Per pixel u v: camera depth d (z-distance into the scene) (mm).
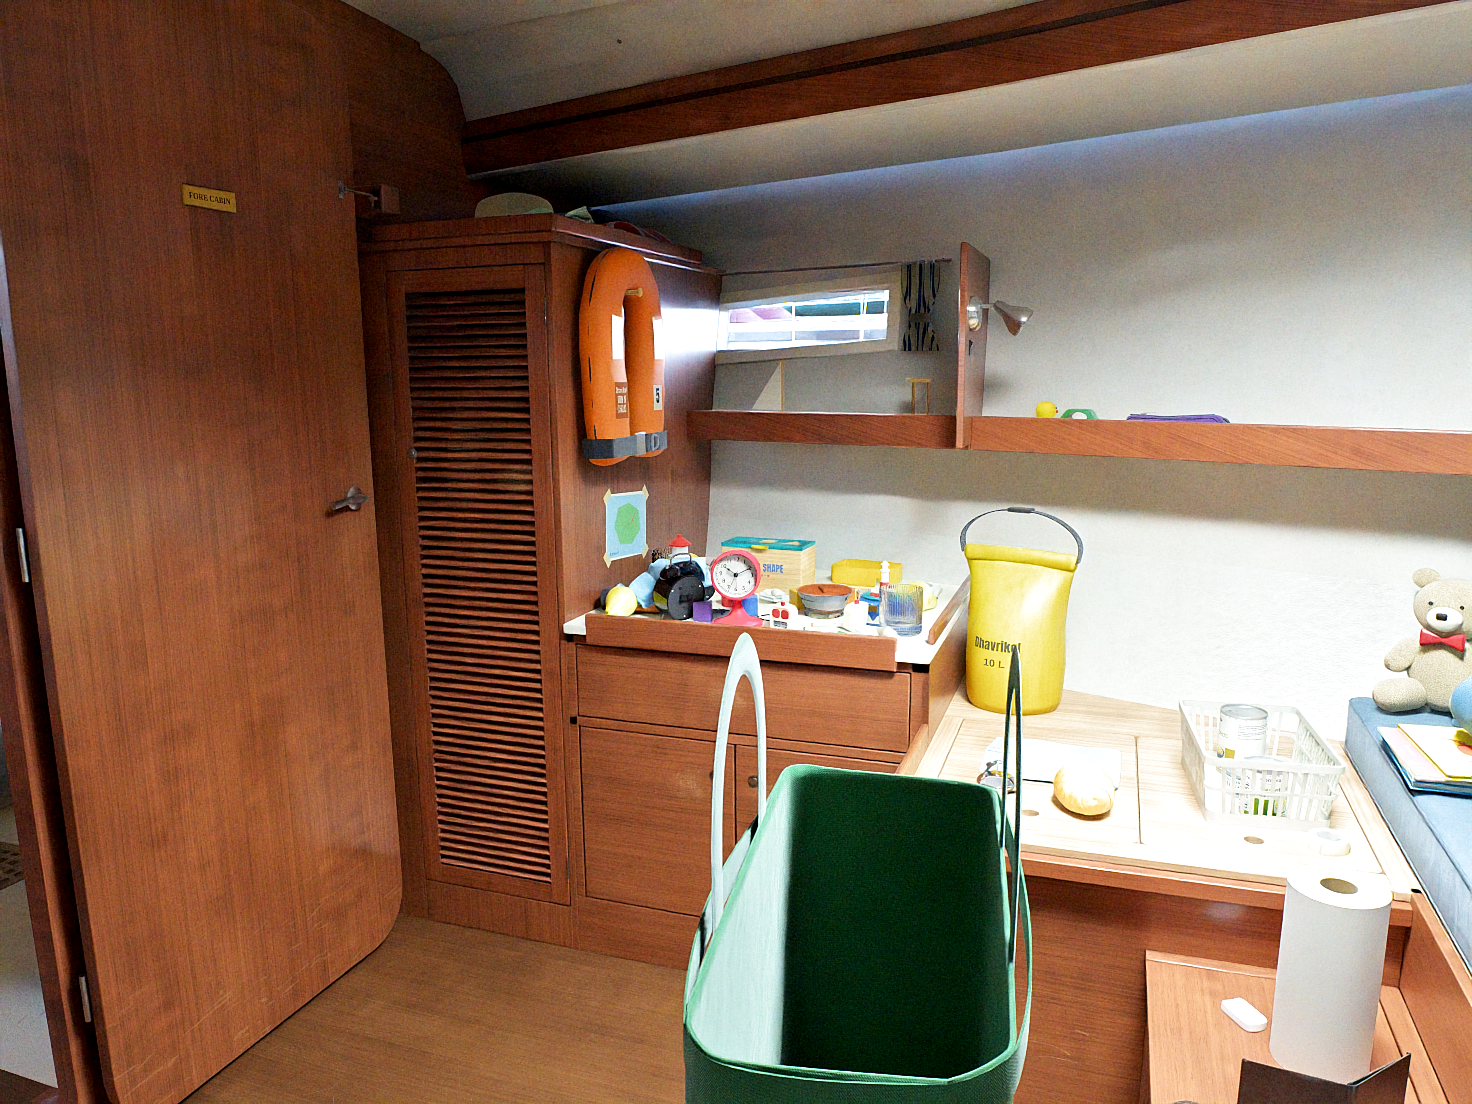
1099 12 1734
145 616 1701
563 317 2109
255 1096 1843
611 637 2138
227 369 1834
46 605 1538
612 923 2274
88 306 1574
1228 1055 1285
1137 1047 1556
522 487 2165
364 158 2248
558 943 2333
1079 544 2065
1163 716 2109
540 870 2313
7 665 1567
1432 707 1789
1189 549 2189
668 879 2206
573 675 2199
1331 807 1585
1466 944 1215
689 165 2592
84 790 1610
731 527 2881
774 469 2806
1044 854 1556
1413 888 1403
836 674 2000
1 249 1448
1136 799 1745
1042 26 1795
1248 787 1618
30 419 1498
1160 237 2265
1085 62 1774
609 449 2154
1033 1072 1619
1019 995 1606
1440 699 1768
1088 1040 1580
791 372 2779
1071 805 1644
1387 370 1967
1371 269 2004
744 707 2077
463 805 2354
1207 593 2159
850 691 1996
